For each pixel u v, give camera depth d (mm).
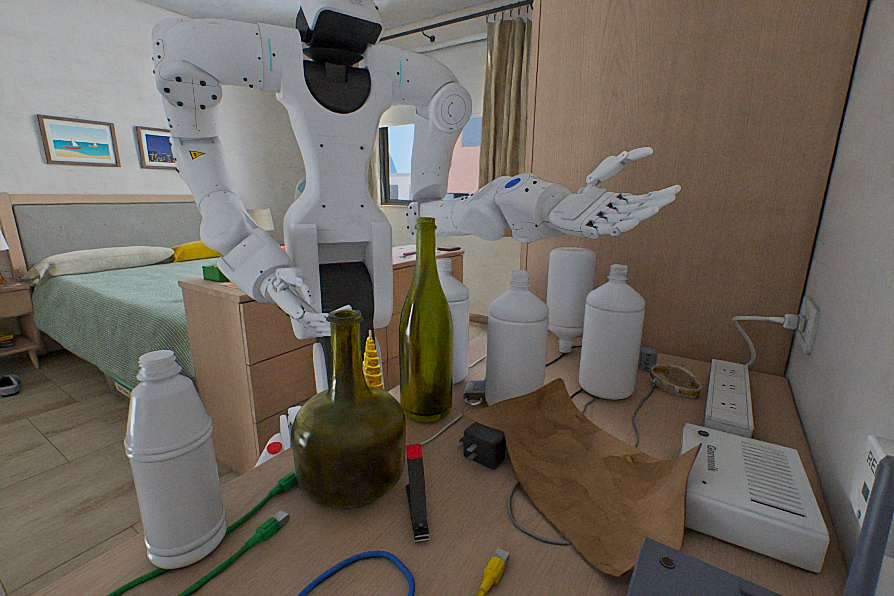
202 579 368
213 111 781
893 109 479
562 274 837
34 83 2610
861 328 462
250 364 1381
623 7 847
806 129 732
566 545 413
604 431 610
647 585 319
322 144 744
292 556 398
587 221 539
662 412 667
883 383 384
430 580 375
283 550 405
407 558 397
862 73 639
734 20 756
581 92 923
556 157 981
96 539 1318
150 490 357
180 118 769
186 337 1647
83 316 2063
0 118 2512
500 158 3009
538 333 613
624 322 660
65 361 2682
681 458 478
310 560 394
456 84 827
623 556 396
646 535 422
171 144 858
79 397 2218
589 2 879
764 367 835
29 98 2601
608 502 466
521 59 2822
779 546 391
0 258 2595
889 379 373
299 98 706
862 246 505
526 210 633
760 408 683
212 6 3074
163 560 376
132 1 2958
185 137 820
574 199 591
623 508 458
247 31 653
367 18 692
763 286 810
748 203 797
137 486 361
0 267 2600
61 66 2701
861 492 314
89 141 2861
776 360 822
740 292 833
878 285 435
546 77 958
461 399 704
